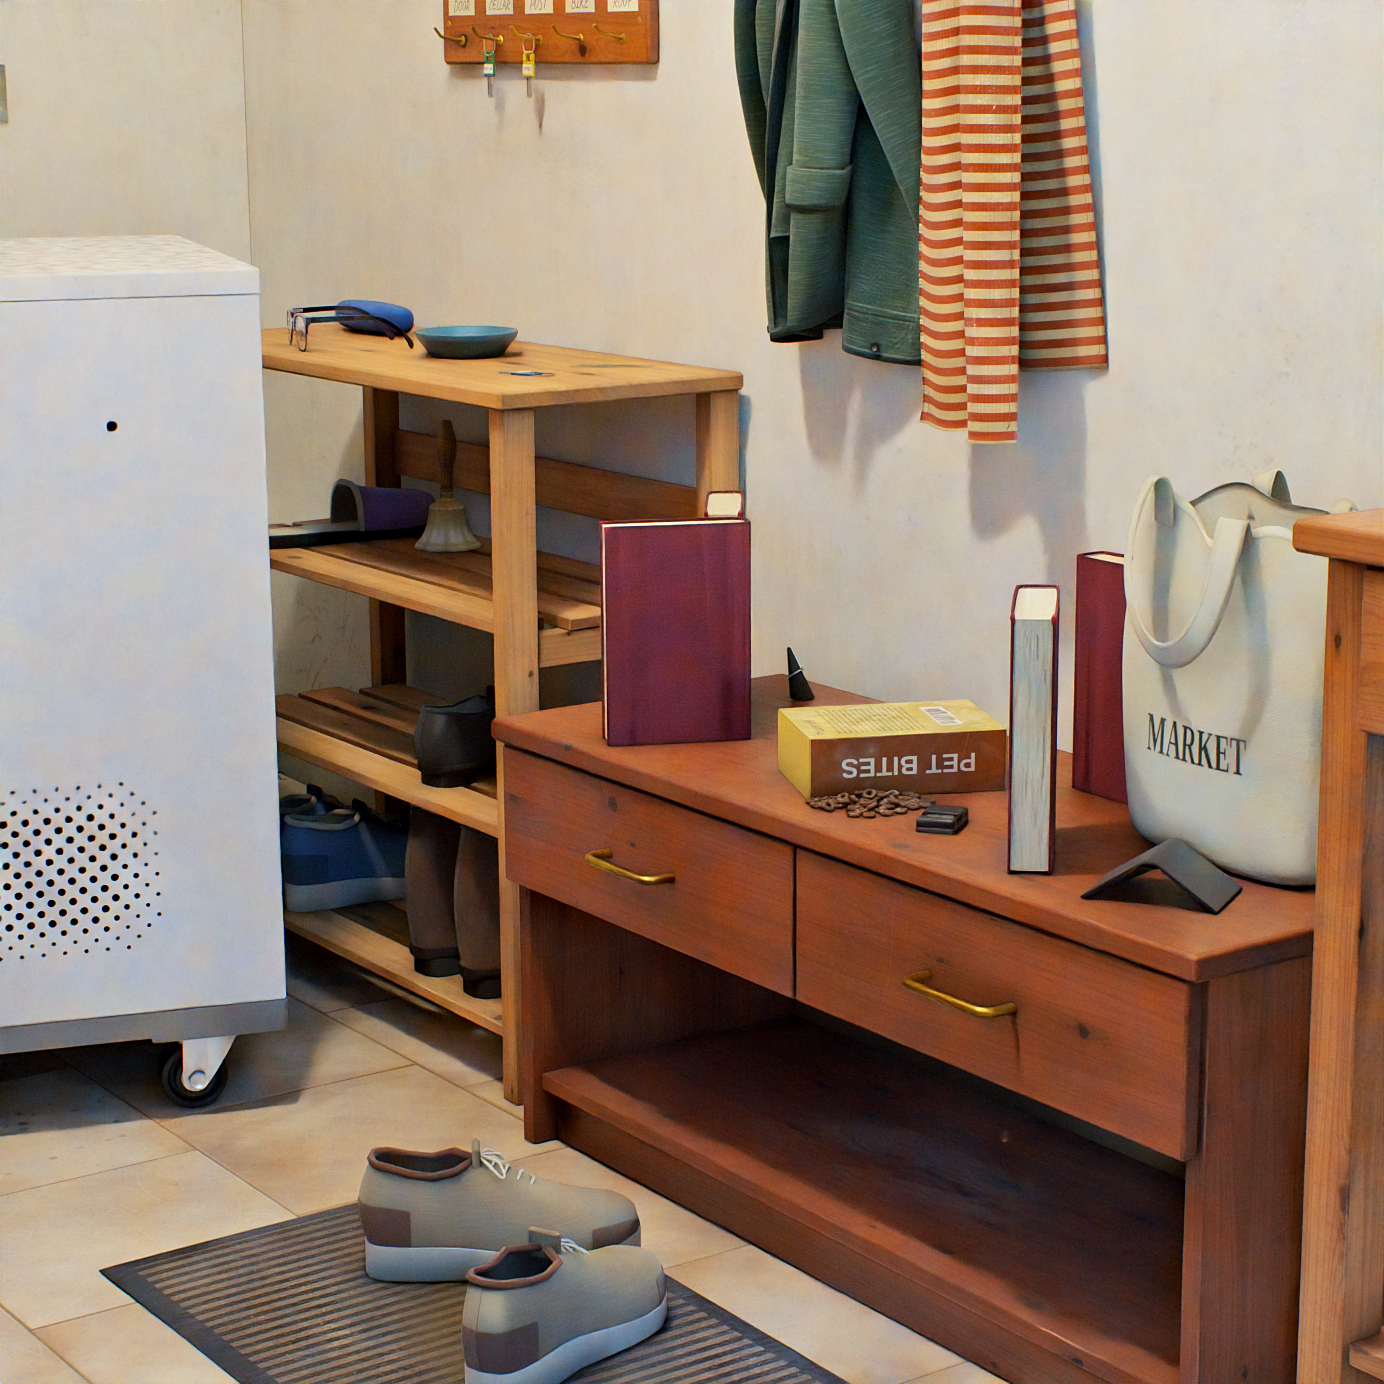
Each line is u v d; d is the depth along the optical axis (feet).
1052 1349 8.304
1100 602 8.928
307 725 12.429
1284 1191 7.850
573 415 11.919
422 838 11.359
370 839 12.442
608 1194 9.405
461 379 10.662
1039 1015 8.014
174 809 10.444
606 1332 8.696
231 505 10.288
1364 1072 7.171
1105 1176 9.444
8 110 13.253
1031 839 8.178
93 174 13.535
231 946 10.607
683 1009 10.758
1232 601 7.974
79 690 10.258
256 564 10.356
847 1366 8.705
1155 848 8.041
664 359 11.342
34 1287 9.307
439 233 12.598
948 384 9.612
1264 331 8.768
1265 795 8.017
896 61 9.686
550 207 11.862
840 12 9.611
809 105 9.773
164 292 10.071
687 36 10.951
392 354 11.557
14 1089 11.082
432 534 12.089
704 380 10.739
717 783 9.245
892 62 9.677
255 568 10.358
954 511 10.043
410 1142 10.517
